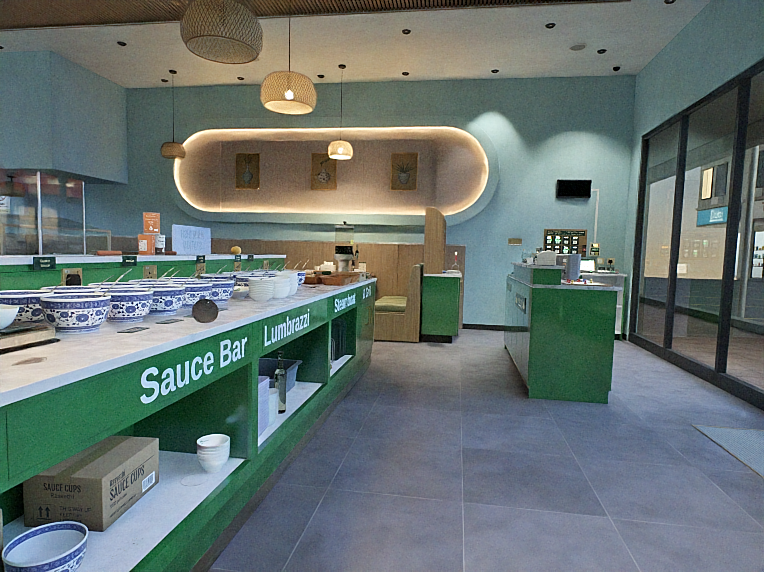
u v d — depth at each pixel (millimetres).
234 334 1670
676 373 4511
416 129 6694
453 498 2100
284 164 7038
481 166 6596
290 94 3966
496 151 6502
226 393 1861
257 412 1895
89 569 1212
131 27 5268
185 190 7290
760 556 1748
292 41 5511
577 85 6349
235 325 1648
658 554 1743
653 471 2421
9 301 1344
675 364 4852
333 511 1970
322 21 5008
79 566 1175
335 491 2133
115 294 1482
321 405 2902
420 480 2258
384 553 1705
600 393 3517
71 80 6302
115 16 5171
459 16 4822
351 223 6883
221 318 1694
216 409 1873
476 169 6610
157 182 7371
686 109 4834
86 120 6580
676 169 5005
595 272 6356
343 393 3469
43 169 6161
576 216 6473
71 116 6325
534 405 3432
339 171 6921
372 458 2482
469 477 2302
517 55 5726
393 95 6726
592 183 6411
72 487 1364
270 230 7150
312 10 4949
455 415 3175
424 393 3650
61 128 6175
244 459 1864
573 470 2408
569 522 1936
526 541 1800
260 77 6705
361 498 2079
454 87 6591
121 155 7283
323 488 2157
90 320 1333
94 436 1031
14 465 846
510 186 6576
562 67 6053
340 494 2108
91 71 6633
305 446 2610
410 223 6753
